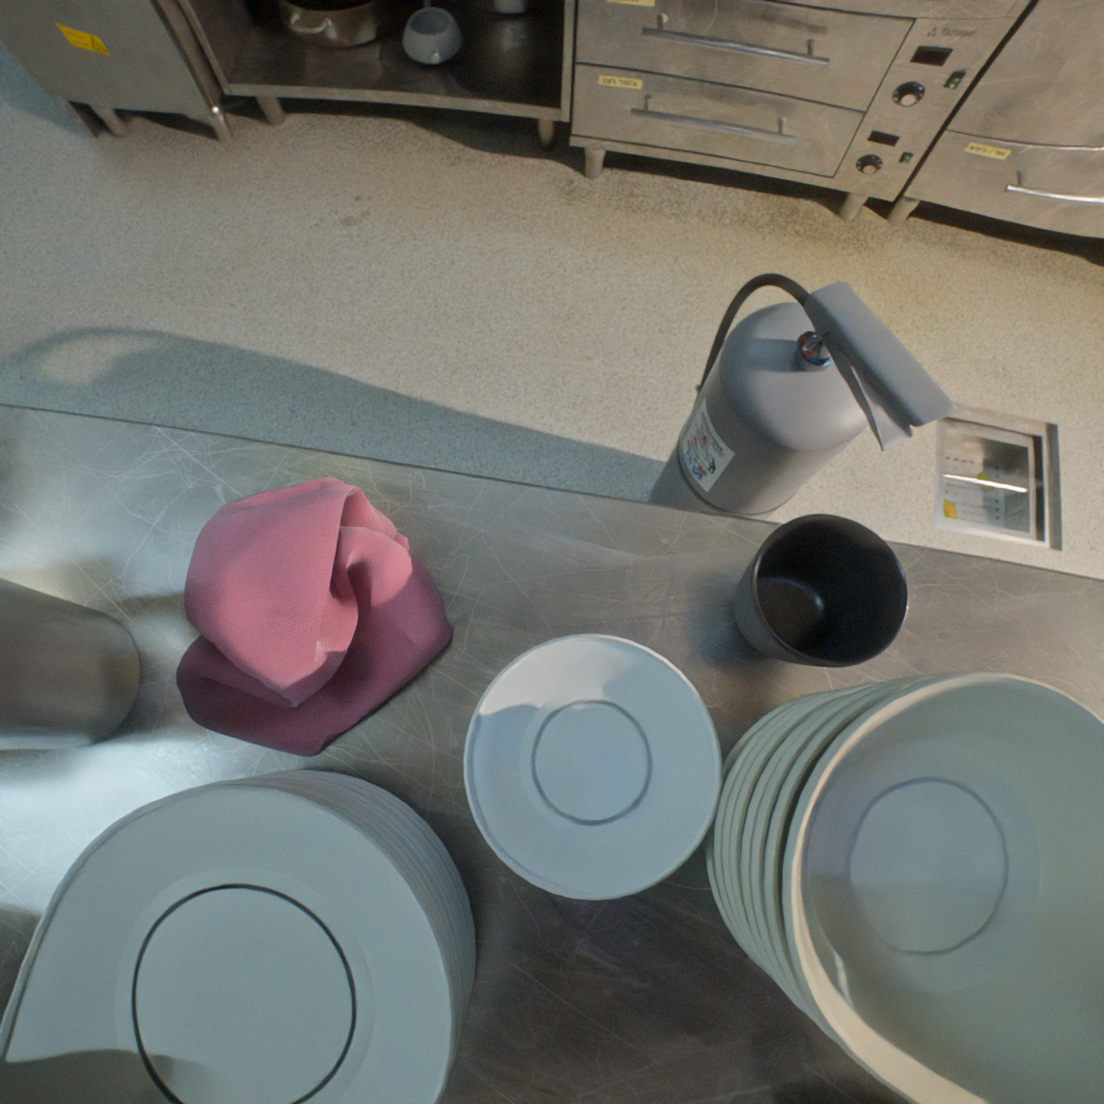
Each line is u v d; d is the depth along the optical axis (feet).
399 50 4.898
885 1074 0.780
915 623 1.544
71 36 4.451
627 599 1.555
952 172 4.331
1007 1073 0.839
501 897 1.410
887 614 1.308
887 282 5.121
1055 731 0.929
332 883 1.074
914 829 1.007
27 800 1.444
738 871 1.051
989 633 1.538
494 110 4.847
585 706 1.256
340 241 5.184
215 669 1.352
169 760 1.470
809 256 5.166
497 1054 1.337
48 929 1.024
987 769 1.026
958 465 5.305
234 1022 1.030
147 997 1.036
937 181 4.438
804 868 0.964
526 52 4.886
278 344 4.980
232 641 1.291
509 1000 1.363
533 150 5.386
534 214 5.242
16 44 4.639
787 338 2.729
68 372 4.937
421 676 1.514
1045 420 4.882
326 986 1.047
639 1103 1.313
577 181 5.315
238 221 5.235
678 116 4.231
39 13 4.389
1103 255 5.221
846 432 2.704
